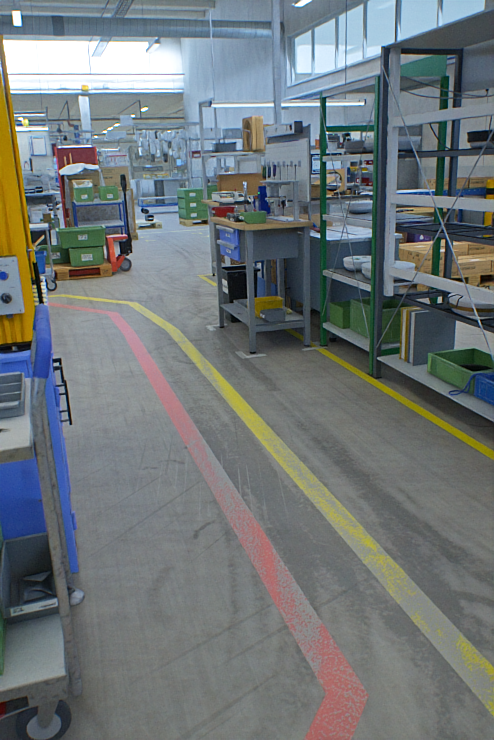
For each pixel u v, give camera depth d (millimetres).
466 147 8694
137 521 2460
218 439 3167
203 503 2572
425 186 8231
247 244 4339
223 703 1613
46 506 1312
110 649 1810
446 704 1584
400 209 9093
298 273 5187
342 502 2538
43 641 1535
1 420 1393
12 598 1681
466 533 2296
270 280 5347
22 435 1309
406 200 3431
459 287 3087
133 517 2490
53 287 7274
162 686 1673
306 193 4399
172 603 1990
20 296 1718
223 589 2046
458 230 3423
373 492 2604
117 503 2599
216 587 2057
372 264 3801
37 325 1377
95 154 12867
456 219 8928
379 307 3815
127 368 4352
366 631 1839
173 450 3064
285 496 2601
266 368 4233
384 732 1513
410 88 3956
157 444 3138
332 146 7493
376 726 1530
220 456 2981
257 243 4554
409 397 3620
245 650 1786
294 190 4360
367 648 1775
